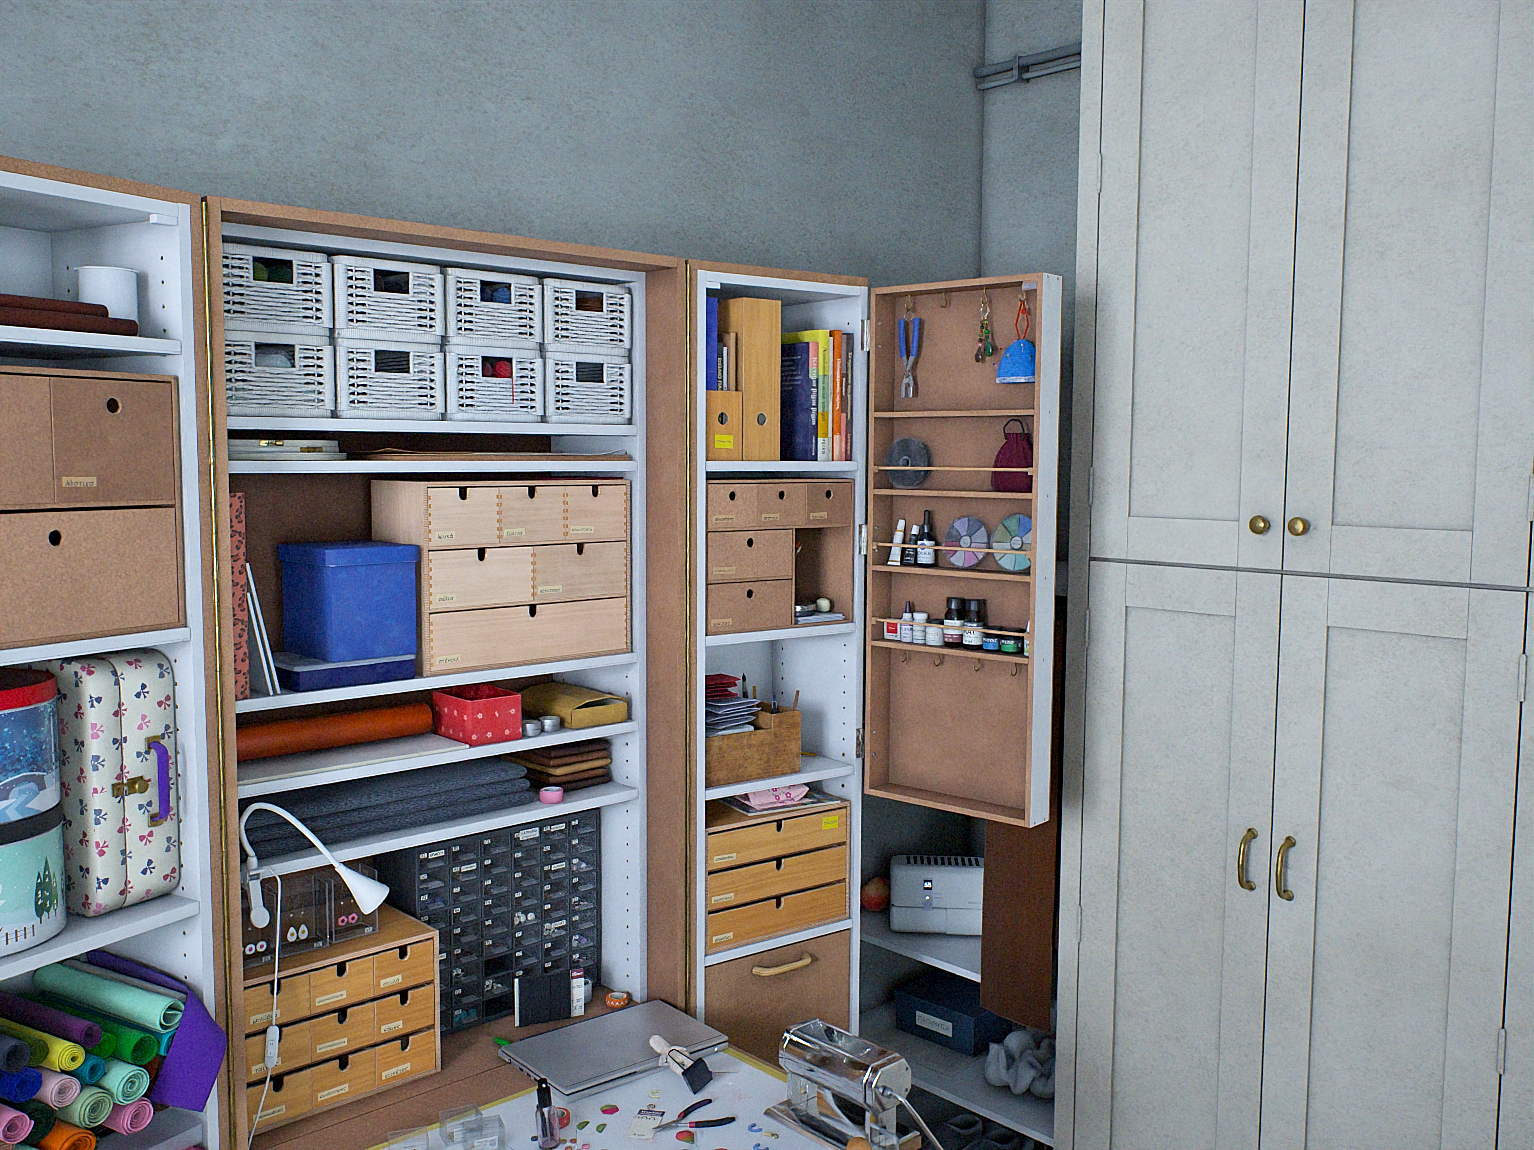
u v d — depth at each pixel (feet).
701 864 8.237
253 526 7.449
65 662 5.833
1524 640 7.100
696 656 8.101
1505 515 7.119
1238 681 8.271
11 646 5.341
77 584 5.571
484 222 8.708
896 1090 6.593
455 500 7.312
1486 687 7.235
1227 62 8.126
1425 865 7.545
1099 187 8.764
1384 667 7.648
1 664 5.289
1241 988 8.371
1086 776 9.110
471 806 7.599
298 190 7.861
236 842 6.266
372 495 7.589
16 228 6.180
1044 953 9.508
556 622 7.816
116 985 6.155
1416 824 7.568
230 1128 6.335
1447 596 7.355
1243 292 8.134
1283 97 7.861
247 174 7.654
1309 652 7.935
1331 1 7.629
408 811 7.339
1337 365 7.720
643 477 8.117
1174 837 8.681
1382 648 7.651
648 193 9.588
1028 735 8.102
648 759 8.272
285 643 7.248
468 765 7.827
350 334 6.816
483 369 7.381
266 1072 6.754
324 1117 6.916
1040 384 7.902
